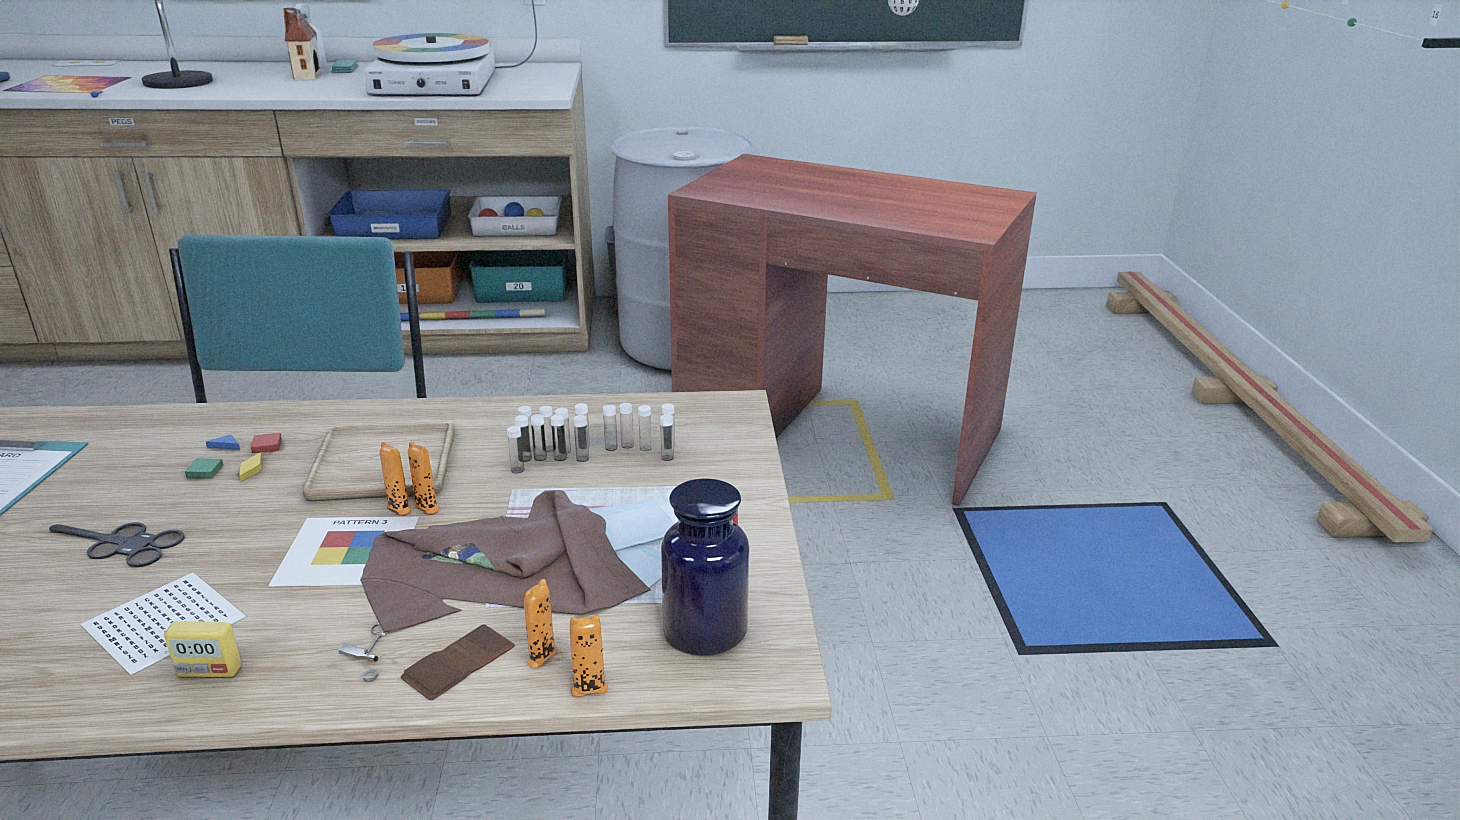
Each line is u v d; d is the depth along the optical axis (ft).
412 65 10.866
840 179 10.050
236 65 12.087
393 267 7.554
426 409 6.086
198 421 5.943
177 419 5.961
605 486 5.382
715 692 4.095
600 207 13.455
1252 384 11.124
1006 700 7.497
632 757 7.006
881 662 7.826
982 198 9.547
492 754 7.023
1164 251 14.207
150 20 12.107
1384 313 9.975
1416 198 9.537
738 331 9.891
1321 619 8.316
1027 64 12.957
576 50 12.475
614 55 12.591
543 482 5.411
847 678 7.675
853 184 9.908
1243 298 12.329
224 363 7.733
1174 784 6.858
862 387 11.730
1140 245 14.186
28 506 5.193
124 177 10.982
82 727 3.929
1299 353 11.287
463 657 4.247
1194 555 9.005
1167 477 10.127
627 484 5.400
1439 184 9.262
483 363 12.187
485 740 7.130
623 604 4.558
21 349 12.057
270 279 7.524
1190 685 7.653
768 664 4.236
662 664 4.231
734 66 12.739
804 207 9.287
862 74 12.882
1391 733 7.277
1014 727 7.272
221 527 5.045
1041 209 13.853
